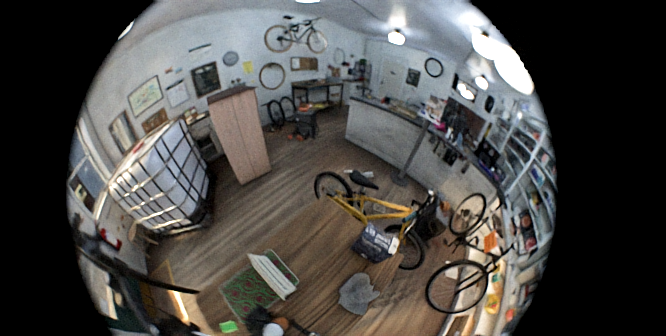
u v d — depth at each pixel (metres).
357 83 3.824
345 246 0.649
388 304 0.917
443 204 0.970
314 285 0.531
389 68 3.364
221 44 1.193
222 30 0.973
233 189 1.819
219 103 0.981
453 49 0.877
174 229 1.244
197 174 1.386
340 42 2.663
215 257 1.200
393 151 2.034
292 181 1.909
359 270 0.568
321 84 2.785
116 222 0.551
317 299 0.490
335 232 0.698
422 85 2.916
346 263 0.594
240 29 1.164
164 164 0.748
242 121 1.273
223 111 1.062
